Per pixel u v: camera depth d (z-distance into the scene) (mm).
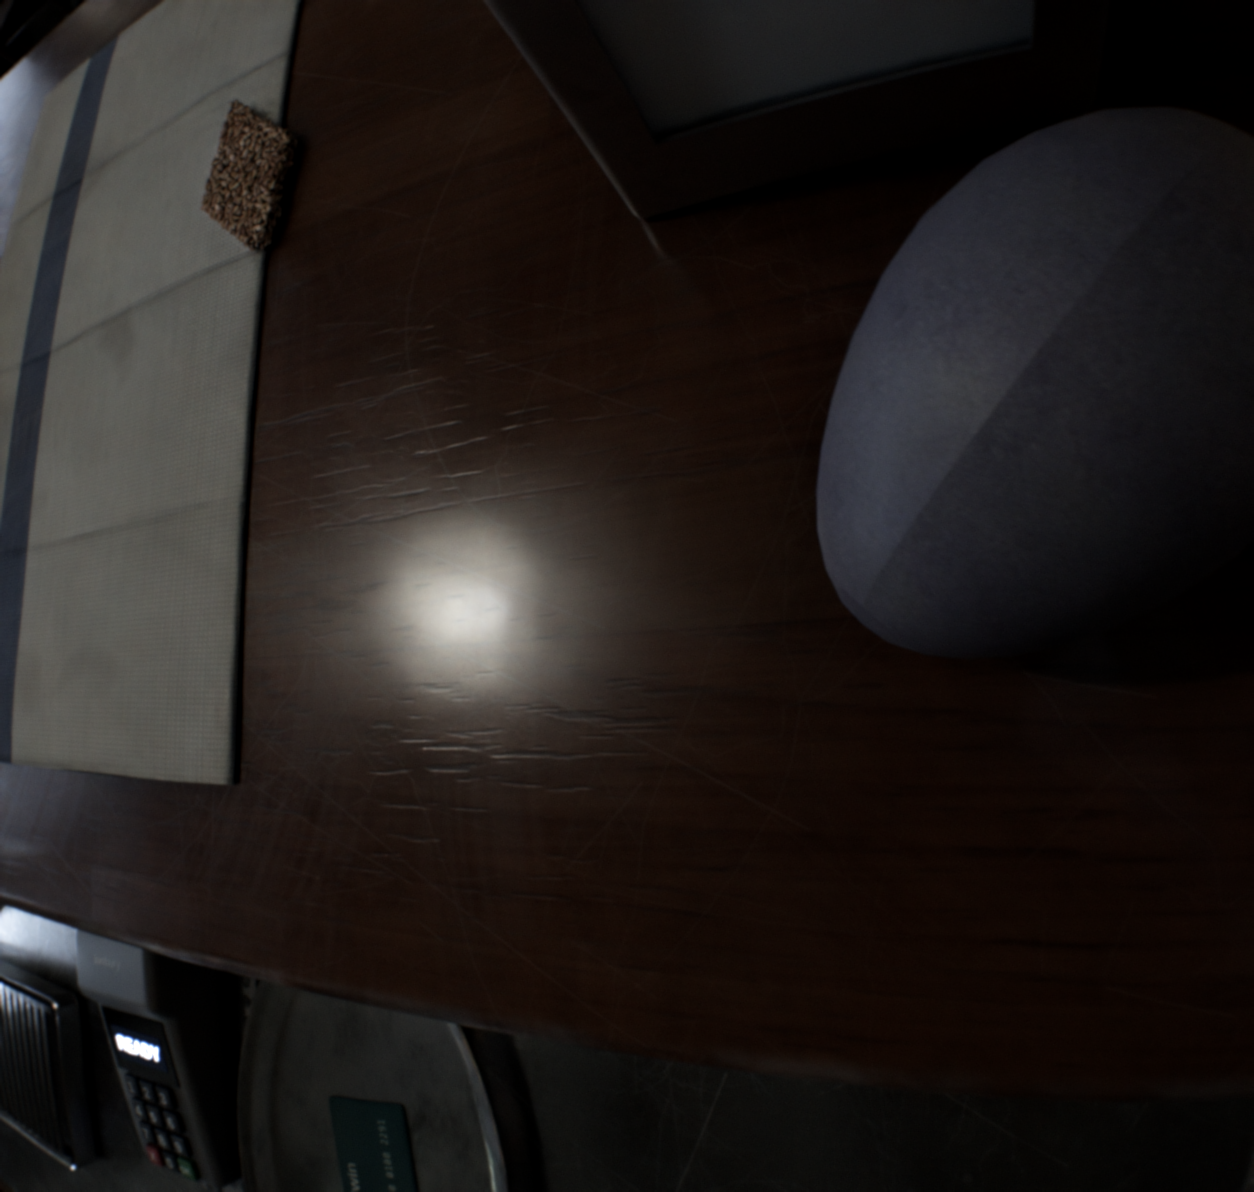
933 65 113
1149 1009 105
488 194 175
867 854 125
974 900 117
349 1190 364
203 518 198
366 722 170
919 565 86
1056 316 70
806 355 139
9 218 287
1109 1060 106
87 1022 471
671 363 150
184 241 219
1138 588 79
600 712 147
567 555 154
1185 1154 230
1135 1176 236
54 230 259
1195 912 104
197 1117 378
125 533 212
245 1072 386
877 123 126
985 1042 114
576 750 148
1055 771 115
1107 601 81
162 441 210
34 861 220
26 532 237
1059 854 113
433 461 171
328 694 176
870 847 125
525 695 154
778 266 144
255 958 176
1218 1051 100
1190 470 69
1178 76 117
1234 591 107
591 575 152
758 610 137
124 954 378
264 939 175
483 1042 347
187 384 208
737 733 136
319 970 168
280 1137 388
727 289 147
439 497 169
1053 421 71
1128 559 76
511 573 159
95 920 204
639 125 127
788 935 128
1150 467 69
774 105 124
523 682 155
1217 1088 99
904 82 117
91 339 235
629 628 147
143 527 208
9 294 267
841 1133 280
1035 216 72
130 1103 402
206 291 211
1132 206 67
